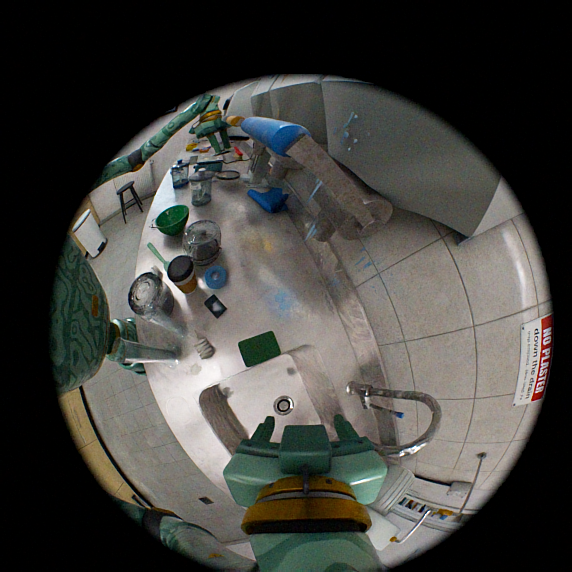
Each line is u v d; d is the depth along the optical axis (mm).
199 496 534
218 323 330
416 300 270
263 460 71
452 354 212
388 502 182
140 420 557
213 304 321
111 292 554
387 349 389
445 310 211
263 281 406
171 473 513
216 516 467
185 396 254
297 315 431
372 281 362
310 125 62
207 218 354
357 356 492
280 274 435
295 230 508
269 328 387
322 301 484
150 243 239
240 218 412
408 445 139
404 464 377
